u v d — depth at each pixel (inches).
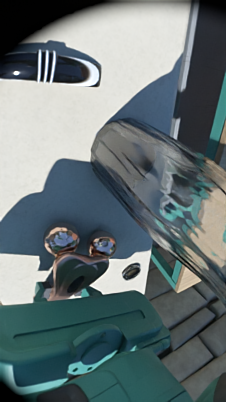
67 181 7.93
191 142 24.14
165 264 26.99
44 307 7.23
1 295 9.17
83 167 7.96
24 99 5.53
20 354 4.78
